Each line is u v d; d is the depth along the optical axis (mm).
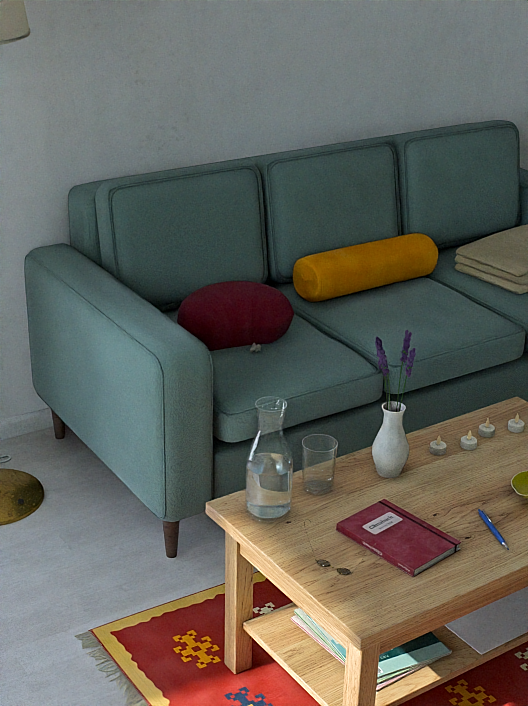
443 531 2339
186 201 3192
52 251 3220
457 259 3586
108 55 3208
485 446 2650
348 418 3047
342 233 3501
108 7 3154
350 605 2119
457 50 3876
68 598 2801
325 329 3256
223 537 3047
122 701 2486
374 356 3094
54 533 3046
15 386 3449
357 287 3369
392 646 2158
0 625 2704
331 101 3677
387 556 2238
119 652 2621
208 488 2851
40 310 3201
